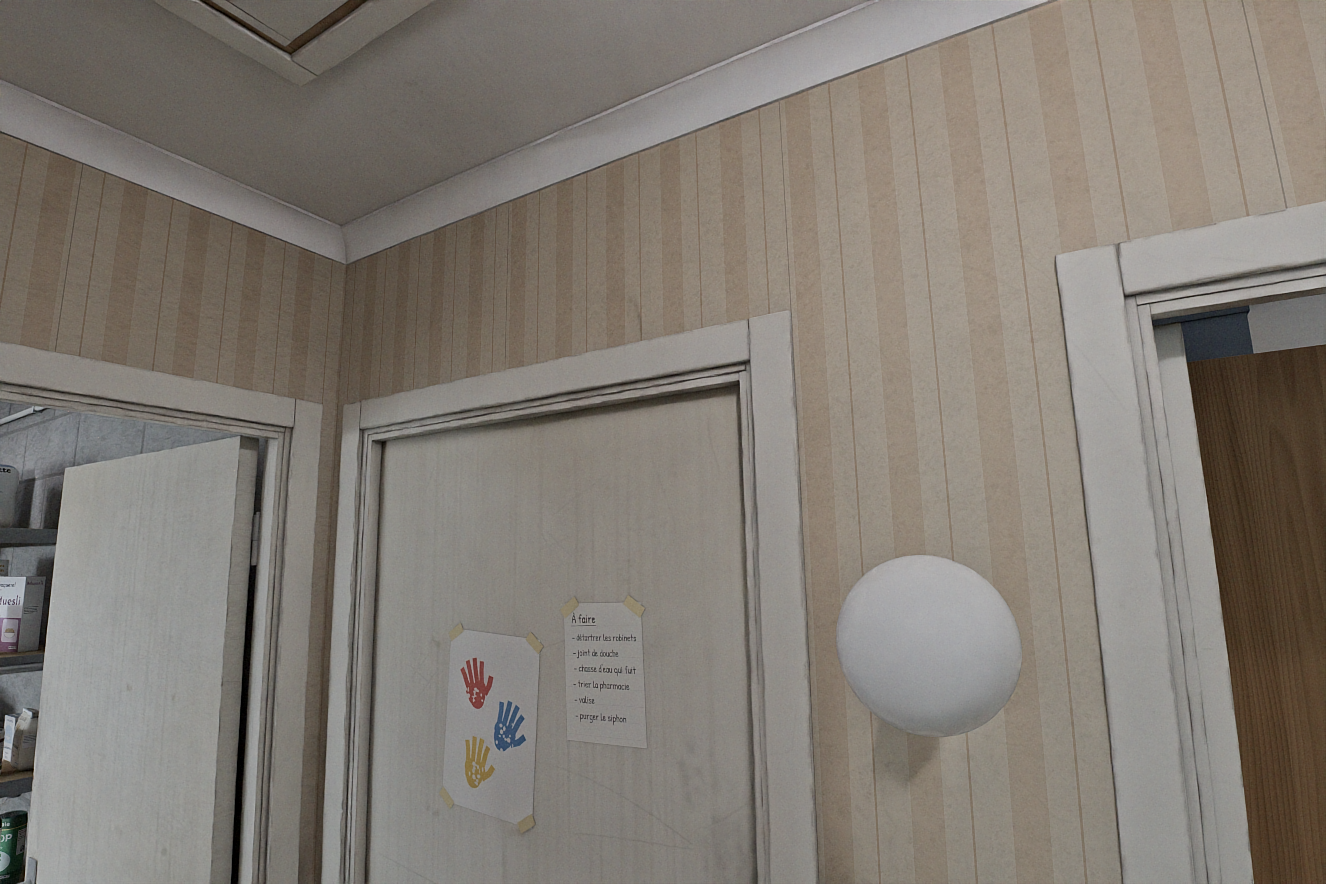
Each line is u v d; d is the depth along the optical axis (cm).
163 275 117.5
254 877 120.0
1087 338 72.9
